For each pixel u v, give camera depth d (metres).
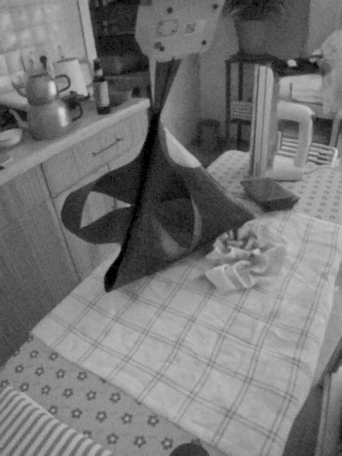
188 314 0.491
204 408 0.368
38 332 0.471
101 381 0.407
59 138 1.114
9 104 1.251
